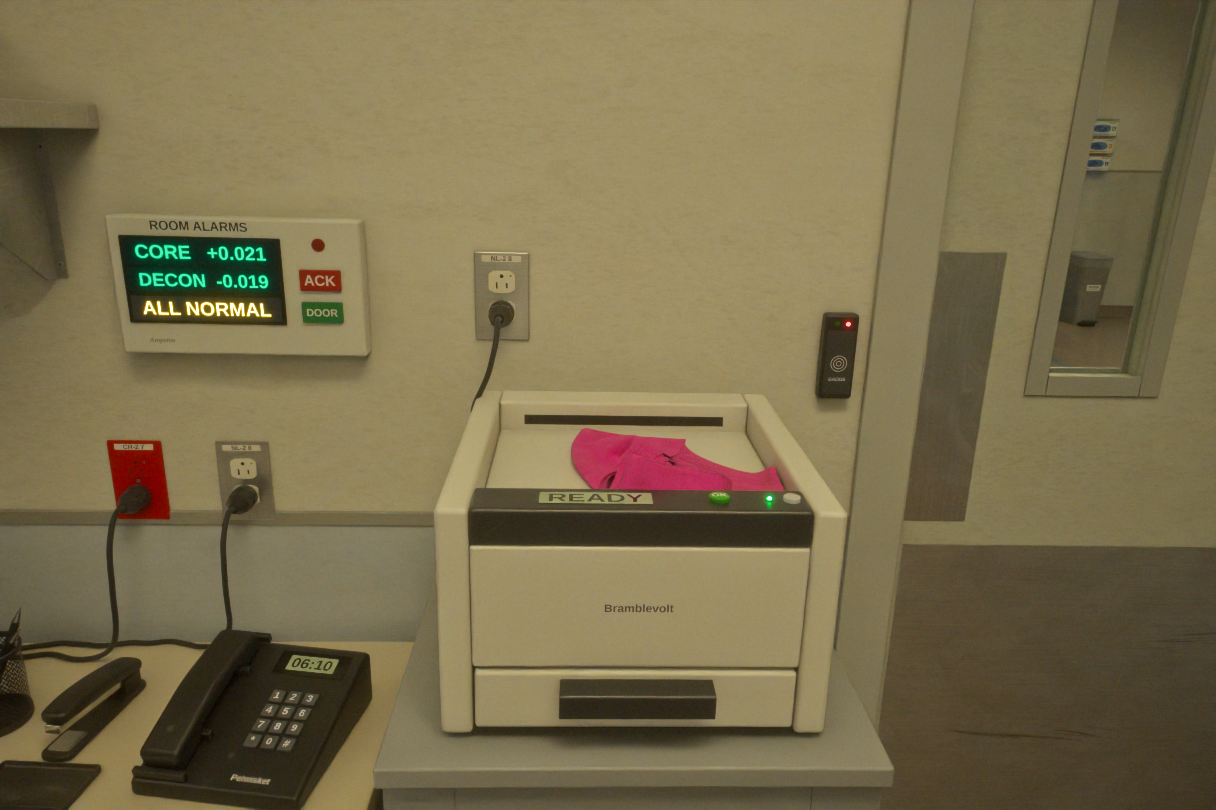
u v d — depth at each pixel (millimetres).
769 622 789
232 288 1080
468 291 1128
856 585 1259
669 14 1038
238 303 1085
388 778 781
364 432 1180
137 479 1184
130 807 933
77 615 1246
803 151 1089
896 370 1165
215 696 998
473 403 1057
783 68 1060
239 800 930
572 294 1133
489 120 1067
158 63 1037
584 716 780
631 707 778
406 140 1071
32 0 1014
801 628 792
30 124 923
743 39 1049
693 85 1062
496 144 1075
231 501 1154
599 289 1132
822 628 792
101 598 1239
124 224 1056
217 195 1083
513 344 1150
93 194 1078
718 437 1042
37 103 935
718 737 830
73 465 1180
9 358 1135
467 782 785
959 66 1055
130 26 1024
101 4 1017
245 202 1086
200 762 960
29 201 1048
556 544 760
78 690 1026
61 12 1018
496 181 1088
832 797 818
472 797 805
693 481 820
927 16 1037
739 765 794
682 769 789
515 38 1040
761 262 1129
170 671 1163
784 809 820
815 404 1188
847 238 1123
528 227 1106
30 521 1199
